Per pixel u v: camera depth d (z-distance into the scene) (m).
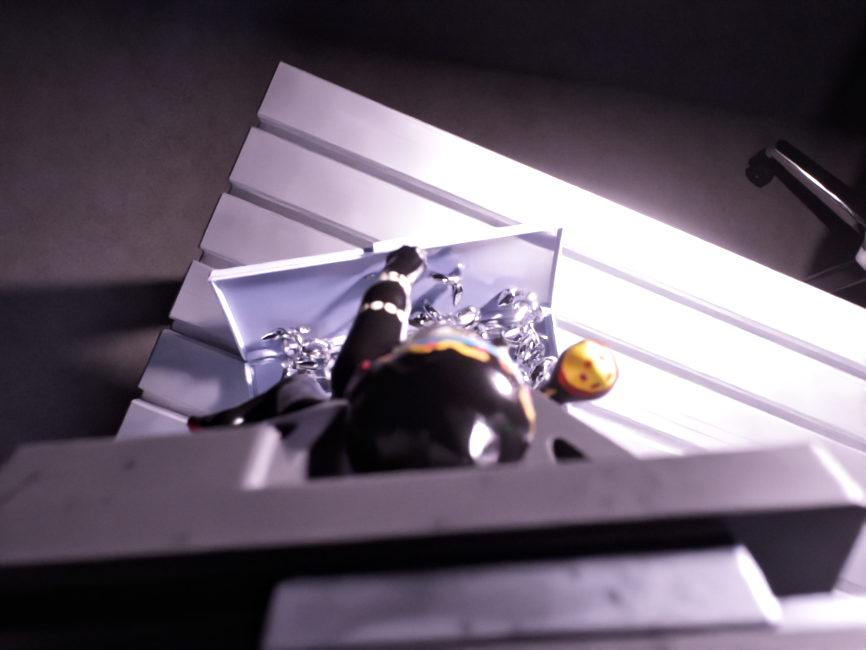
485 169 0.376
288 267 0.297
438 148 0.374
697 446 0.379
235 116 1.259
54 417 1.193
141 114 1.241
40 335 1.199
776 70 1.377
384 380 0.077
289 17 1.281
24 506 0.056
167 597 0.057
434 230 0.371
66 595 0.058
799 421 0.398
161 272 1.227
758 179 1.329
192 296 0.355
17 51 1.226
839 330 0.391
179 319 0.354
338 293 0.323
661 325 0.380
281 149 0.365
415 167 0.372
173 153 1.243
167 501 0.054
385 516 0.050
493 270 0.332
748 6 1.380
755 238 1.349
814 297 0.391
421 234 0.370
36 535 0.052
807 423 0.398
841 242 1.368
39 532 0.053
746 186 1.355
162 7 1.258
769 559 0.051
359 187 0.368
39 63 1.228
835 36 1.396
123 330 1.214
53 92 1.228
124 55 1.245
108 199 1.226
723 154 1.354
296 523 0.050
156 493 0.055
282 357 0.344
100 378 1.205
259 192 0.363
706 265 0.385
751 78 1.370
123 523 0.053
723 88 1.363
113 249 1.221
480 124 1.306
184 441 0.062
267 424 0.092
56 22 1.236
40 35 1.232
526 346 0.348
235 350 0.367
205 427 0.157
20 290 1.200
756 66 1.373
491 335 0.356
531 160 1.312
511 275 0.338
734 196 1.351
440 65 1.305
